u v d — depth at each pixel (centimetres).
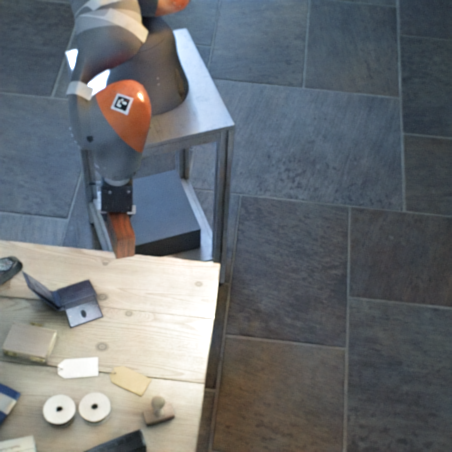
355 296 304.7
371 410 277.5
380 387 282.7
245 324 295.6
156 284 212.3
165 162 340.3
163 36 233.1
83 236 316.1
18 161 337.6
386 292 306.1
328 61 381.2
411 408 278.5
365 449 269.2
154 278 213.4
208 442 268.7
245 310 299.1
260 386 281.2
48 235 315.8
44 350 196.6
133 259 216.7
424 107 365.5
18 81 365.5
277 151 346.4
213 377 282.6
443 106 366.3
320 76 375.0
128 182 187.0
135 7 177.4
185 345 202.0
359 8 405.3
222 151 250.0
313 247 317.2
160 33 232.8
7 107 355.7
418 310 301.9
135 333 203.4
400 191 335.8
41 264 214.6
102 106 172.1
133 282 212.4
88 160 293.0
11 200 325.3
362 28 396.3
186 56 260.1
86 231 317.6
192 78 254.2
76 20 177.2
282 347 290.6
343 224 324.4
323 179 338.1
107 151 176.0
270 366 285.9
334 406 277.8
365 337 294.3
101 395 190.8
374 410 277.5
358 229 323.2
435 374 286.5
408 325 297.9
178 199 296.0
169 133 239.9
